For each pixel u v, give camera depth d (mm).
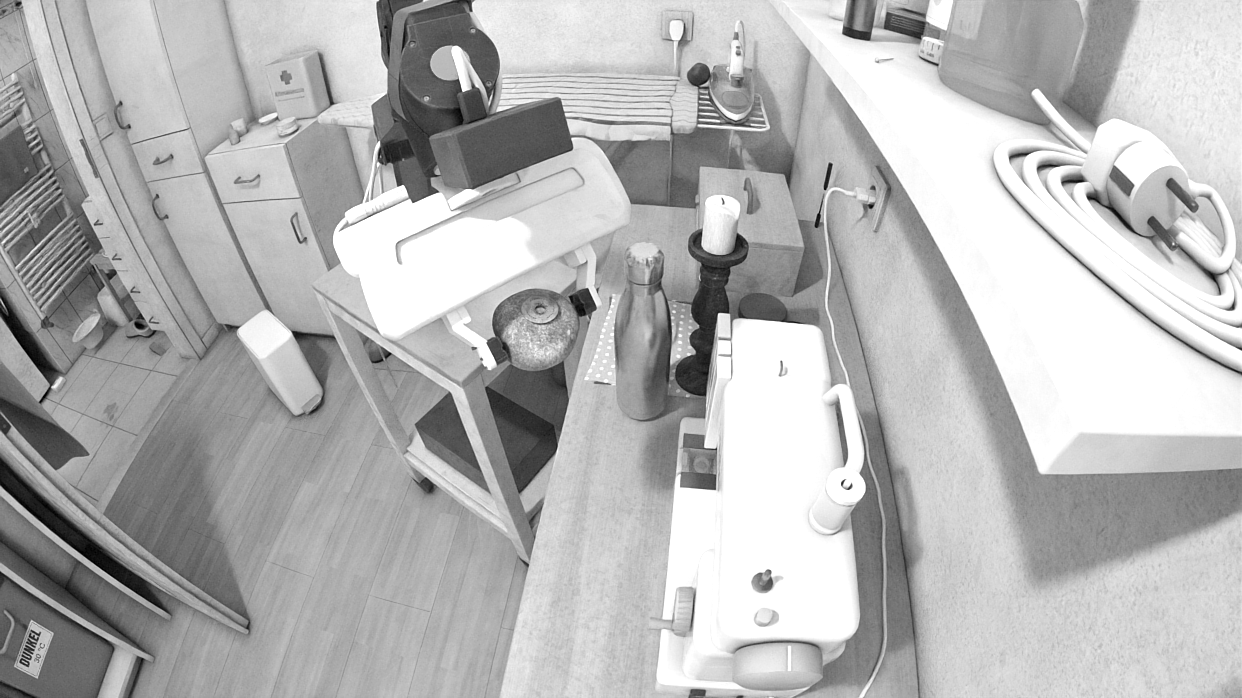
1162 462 90
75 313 1729
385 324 299
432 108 257
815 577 304
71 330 1709
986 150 189
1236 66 129
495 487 962
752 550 319
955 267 147
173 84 1081
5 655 466
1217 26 134
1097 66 257
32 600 609
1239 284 123
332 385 1716
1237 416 83
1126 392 91
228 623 984
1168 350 102
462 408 799
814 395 412
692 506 539
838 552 316
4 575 540
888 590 533
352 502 1396
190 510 1301
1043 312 111
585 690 463
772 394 412
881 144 214
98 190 1165
